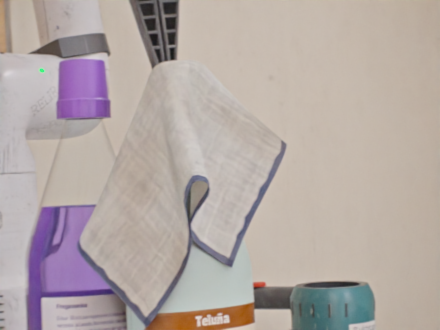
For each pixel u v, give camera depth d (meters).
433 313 1.923
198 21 1.522
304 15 1.690
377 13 1.829
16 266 1.040
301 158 1.674
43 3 1.155
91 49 1.123
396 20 1.868
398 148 1.861
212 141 0.766
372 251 1.799
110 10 1.407
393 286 1.838
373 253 1.800
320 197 1.705
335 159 1.735
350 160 1.763
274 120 1.632
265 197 1.612
